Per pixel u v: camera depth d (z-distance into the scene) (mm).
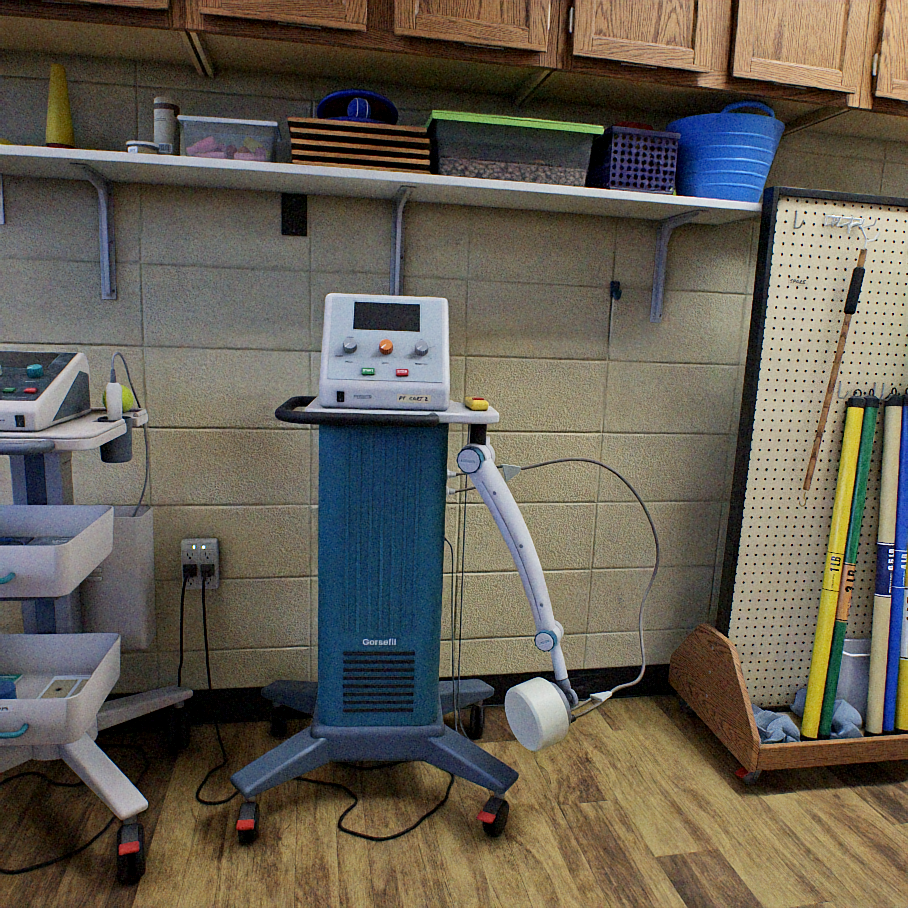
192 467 1829
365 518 1536
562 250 1905
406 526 1545
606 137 1676
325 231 1783
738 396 2086
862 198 1709
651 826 1617
